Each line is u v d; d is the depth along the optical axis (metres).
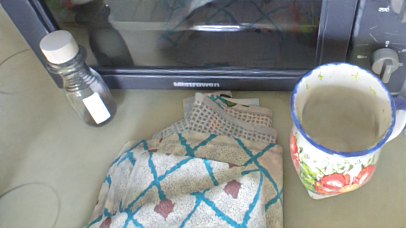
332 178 0.317
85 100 0.377
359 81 0.348
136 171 0.346
